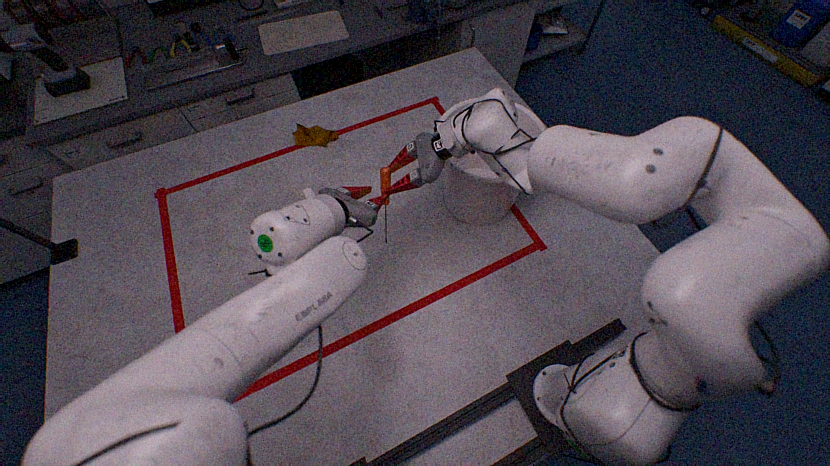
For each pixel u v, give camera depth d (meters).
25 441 1.469
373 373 0.826
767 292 0.283
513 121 0.564
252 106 1.486
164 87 1.314
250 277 0.941
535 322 0.888
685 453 1.469
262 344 0.346
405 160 0.752
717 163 0.329
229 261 0.963
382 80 1.339
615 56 2.780
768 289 0.283
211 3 1.588
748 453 1.471
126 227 1.013
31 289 1.794
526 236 1.010
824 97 2.542
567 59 2.755
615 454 0.404
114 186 1.084
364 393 0.805
